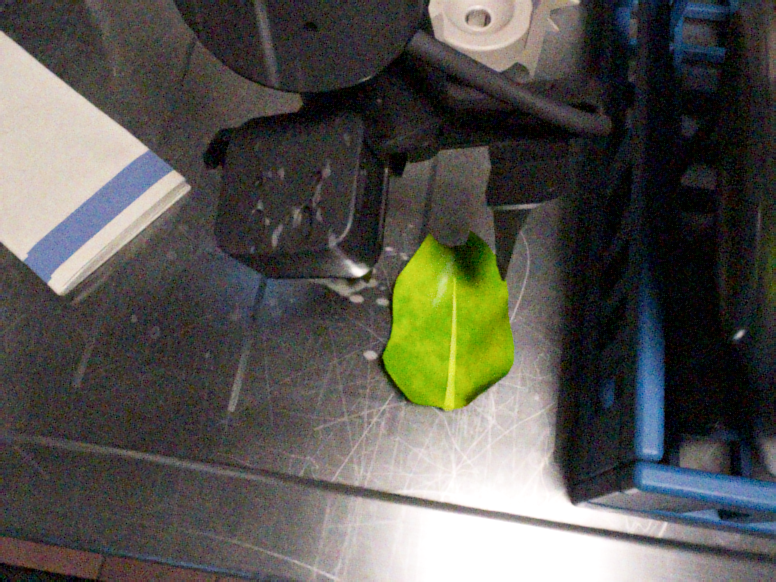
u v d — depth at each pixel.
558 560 0.319
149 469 0.337
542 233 0.402
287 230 0.193
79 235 0.391
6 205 0.399
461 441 0.358
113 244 0.394
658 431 0.260
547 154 0.253
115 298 0.390
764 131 0.211
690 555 0.319
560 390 0.367
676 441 0.345
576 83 0.442
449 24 0.403
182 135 0.431
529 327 0.381
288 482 0.335
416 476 0.352
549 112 0.230
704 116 0.431
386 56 0.165
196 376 0.373
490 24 0.414
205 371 0.374
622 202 0.370
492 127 0.262
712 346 0.286
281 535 0.325
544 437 0.358
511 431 0.360
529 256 0.397
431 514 0.327
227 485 0.334
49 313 0.388
